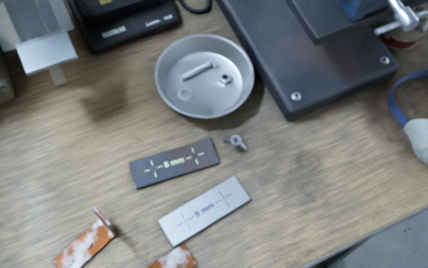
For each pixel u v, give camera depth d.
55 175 0.684
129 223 0.658
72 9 0.785
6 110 0.724
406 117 0.689
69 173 0.685
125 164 0.694
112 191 0.676
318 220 0.668
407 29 0.544
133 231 0.654
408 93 0.760
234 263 0.640
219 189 0.676
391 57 0.746
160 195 0.676
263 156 0.706
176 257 0.637
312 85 0.719
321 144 0.718
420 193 0.690
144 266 0.635
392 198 0.686
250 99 0.746
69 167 0.689
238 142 0.693
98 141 0.708
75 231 0.651
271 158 0.705
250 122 0.729
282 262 0.643
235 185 0.680
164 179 0.680
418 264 1.549
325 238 0.658
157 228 0.656
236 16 0.770
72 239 0.647
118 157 0.698
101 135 0.712
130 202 0.670
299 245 0.653
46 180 0.680
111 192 0.676
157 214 0.664
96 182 0.681
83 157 0.696
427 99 0.756
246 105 0.741
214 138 0.716
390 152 0.716
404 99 0.755
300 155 0.709
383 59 0.739
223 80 0.745
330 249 0.652
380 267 1.540
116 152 0.701
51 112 0.725
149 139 0.712
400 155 0.714
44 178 0.681
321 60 0.739
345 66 0.735
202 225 0.654
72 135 0.710
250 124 0.728
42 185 0.677
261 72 0.744
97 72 0.757
